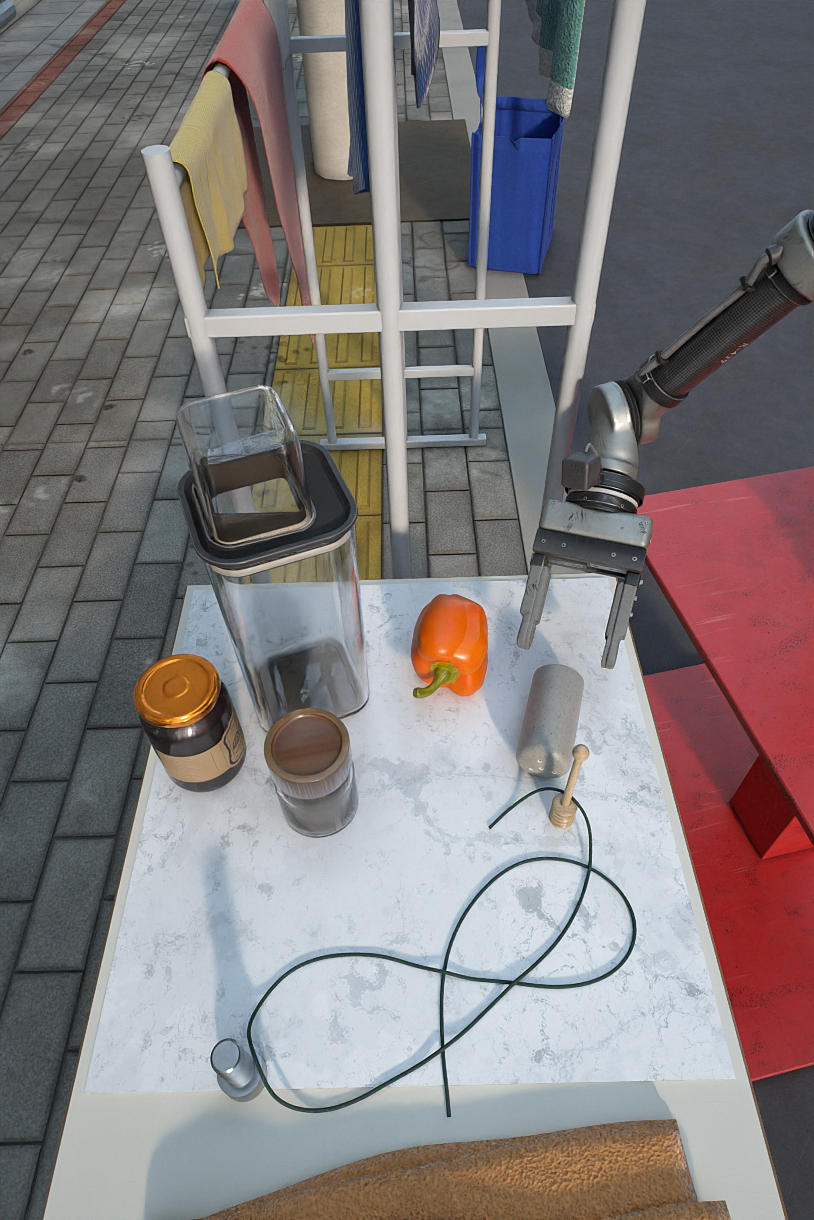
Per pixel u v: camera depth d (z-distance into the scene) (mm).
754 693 764
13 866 1207
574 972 558
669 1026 534
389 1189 468
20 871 1201
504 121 2404
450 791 654
